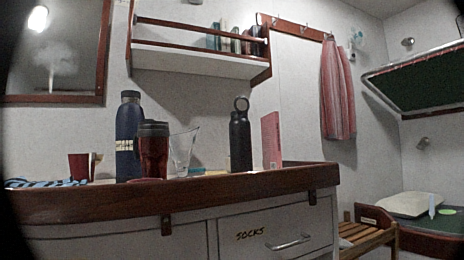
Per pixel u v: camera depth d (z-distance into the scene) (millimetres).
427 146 1436
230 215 472
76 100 709
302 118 1186
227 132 977
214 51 793
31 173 633
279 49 1164
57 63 694
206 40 957
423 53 993
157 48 701
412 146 1537
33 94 644
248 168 681
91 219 329
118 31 809
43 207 297
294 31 1208
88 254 338
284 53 1177
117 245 361
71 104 715
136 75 828
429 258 884
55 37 694
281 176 505
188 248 417
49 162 665
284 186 506
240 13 1076
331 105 1175
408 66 1117
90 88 741
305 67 1237
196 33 958
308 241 552
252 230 483
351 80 1279
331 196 608
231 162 694
